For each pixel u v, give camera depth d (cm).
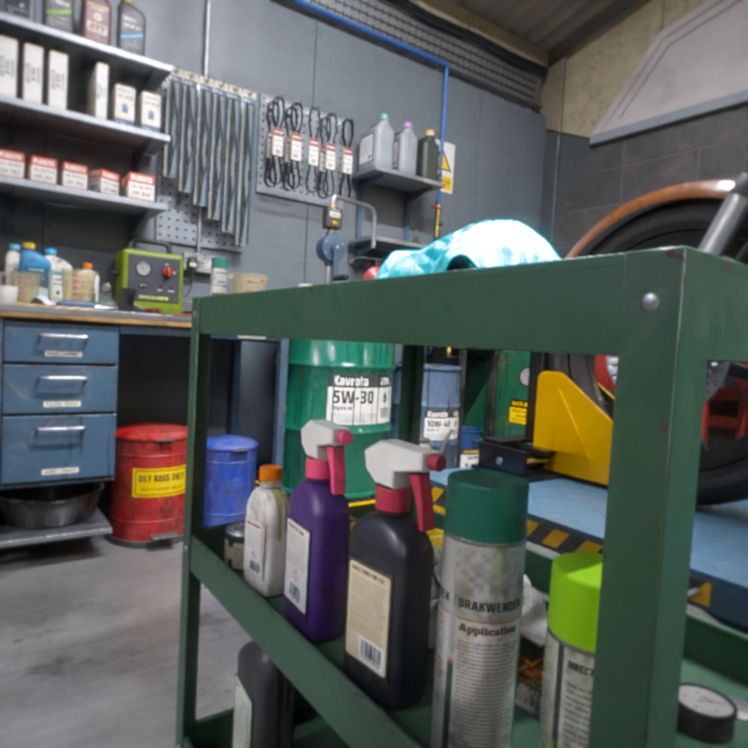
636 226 116.3
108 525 211.9
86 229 246.5
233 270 285.1
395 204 338.5
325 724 96.2
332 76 308.7
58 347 194.0
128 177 230.7
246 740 79.0
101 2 222.2
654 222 113.2
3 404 186.2
